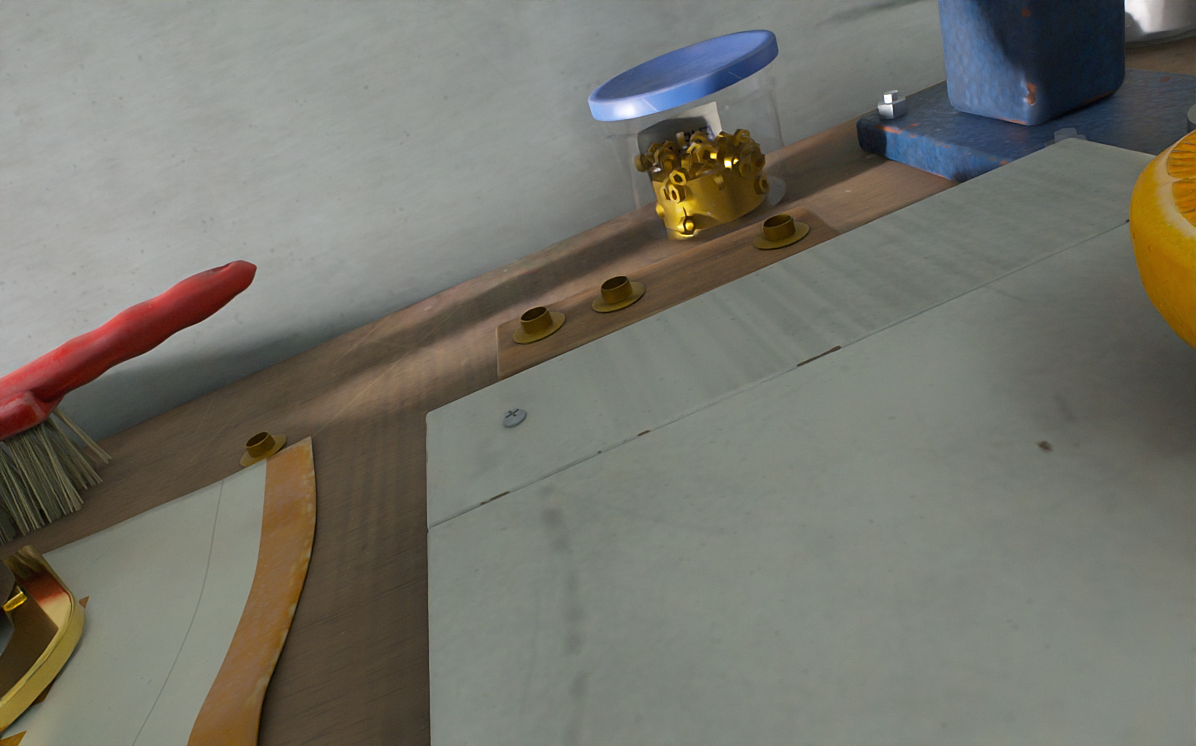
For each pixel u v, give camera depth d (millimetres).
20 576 328
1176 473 138
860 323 216
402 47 434
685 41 464
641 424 211
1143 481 139
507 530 193
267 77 426
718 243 341
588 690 143
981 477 153
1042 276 204
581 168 483
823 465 173
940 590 135
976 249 228
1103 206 223
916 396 181
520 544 186
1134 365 165
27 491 403
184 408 467
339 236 469
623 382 234
